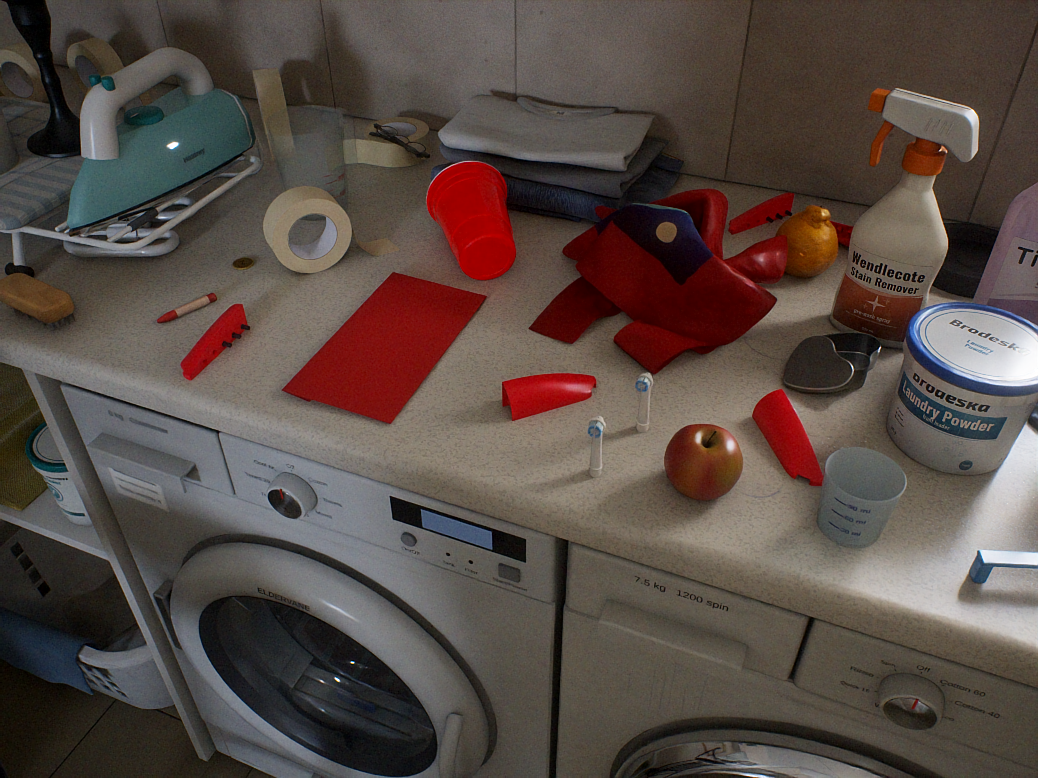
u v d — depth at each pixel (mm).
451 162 1155
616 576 798
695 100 1135
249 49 1359
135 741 1526
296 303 963
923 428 746
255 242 1065
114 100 914
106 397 965
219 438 919
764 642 772
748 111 1117
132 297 973
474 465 767
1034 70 969
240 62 1380
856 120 1072
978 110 1014
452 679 984
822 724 814
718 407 826
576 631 879
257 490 948
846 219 1104
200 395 843
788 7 1028
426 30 1224
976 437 725
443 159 1241
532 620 898
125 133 946
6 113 1162
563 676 937
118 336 916
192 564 1054
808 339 863
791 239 967
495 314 945
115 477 1062
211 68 1409
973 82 999
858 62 1033
